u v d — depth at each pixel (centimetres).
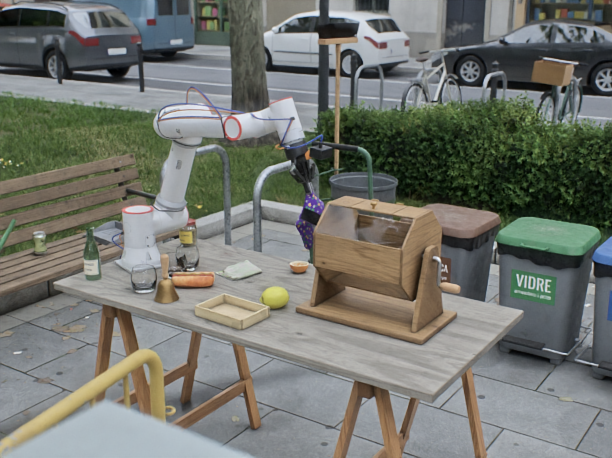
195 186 702.1
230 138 255.9
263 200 655.9
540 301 388.4
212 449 70.4
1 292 364.7
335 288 271.8
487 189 613.8
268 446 323.5
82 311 457.3
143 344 415.6
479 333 247.7
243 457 69.3
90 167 457.9
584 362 371.2
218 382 376.0
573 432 335.7
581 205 586.3
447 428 338.0
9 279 378.1
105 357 294.5
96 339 421.1
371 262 240.9
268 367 391.3
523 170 600.5
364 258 242.0
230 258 315.1
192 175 744.1
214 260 312.6
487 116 630.2
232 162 793.0
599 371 378.7
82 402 156.4
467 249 400.0
